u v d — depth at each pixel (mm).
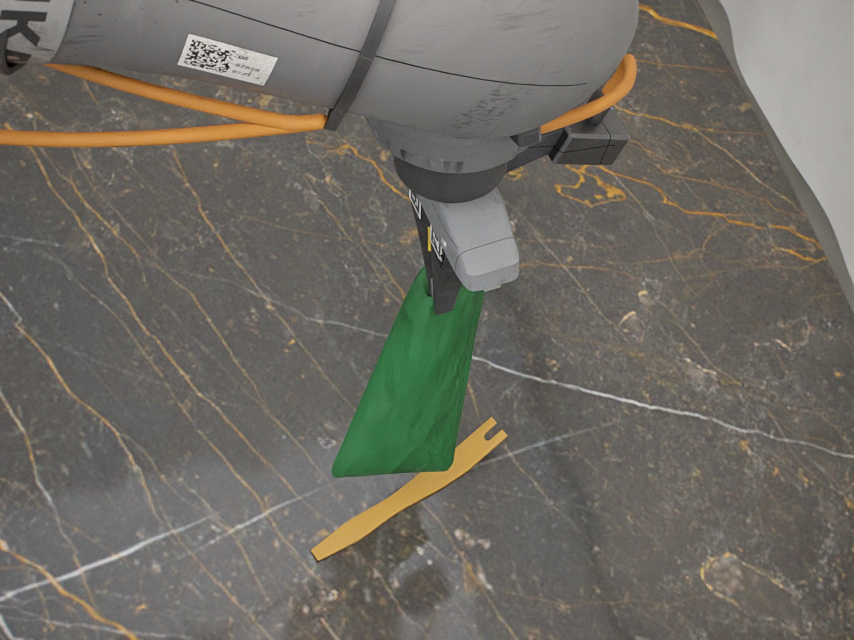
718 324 1108
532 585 973
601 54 521
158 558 959
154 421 1016
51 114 1163
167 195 1128
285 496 993
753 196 1184
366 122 1188
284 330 1068
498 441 1010
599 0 499
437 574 972
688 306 1115
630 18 521
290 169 1153
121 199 1122
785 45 1178
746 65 1251
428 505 1000
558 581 977
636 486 1023
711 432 1054
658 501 1018
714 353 1093
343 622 946
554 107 537
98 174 1133
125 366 1039
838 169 1143
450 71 492
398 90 496
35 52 470
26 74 1185
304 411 1032
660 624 965
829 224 1269
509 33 487
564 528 999
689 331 1102
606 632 959
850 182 1128
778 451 1050
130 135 538
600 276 1123
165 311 1068
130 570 952
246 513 983
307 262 1104
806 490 1033
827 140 1148
